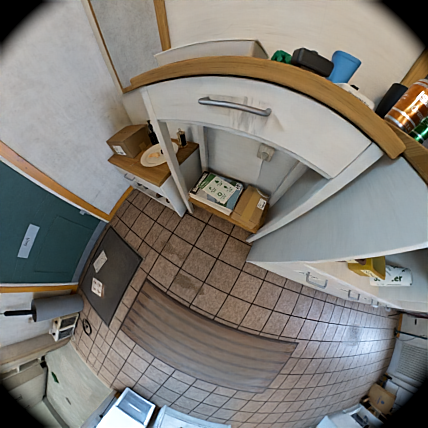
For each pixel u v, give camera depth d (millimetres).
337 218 159
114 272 685
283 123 129
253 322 560
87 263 686
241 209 585
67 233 466
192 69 93
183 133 506
